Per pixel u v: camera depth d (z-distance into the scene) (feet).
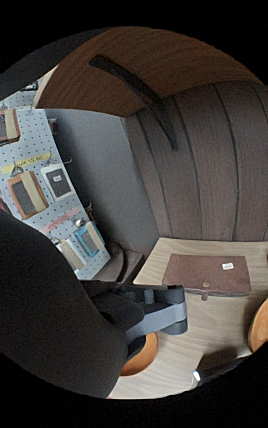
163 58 0.181
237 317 0.301
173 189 0.932
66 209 1.119
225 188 0.671
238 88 0.228
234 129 0.433
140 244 1.578
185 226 1.044
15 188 0.603
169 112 0.612
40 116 0.780
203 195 0.803
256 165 0.448
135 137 0.861
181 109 0.557
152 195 1.084
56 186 0.922
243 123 0.370
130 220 1.431
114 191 1.324
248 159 0.470
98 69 0.216
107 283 0.208
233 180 0.607
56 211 1.032
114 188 1.298
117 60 0.186
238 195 0.630
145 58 0.186
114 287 0.248
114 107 0.568
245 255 0.608
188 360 0.222
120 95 0.449
